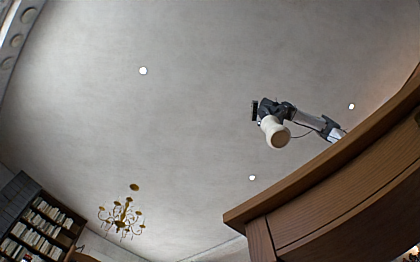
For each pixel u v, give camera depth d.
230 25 1.738
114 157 2.433
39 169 2.525
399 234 0.387
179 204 2.895
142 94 2.042
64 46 1.708
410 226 0.375
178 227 3.203
